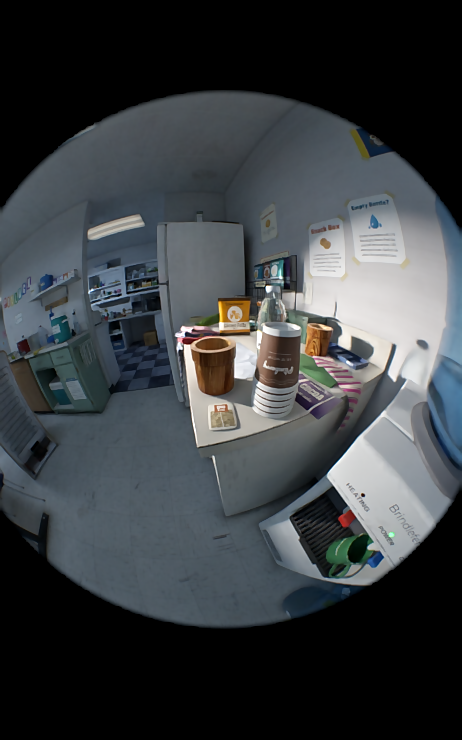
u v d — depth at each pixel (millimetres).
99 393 1396
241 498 415
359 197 182
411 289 184
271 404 229
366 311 384
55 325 808
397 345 281
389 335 308
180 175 793
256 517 569
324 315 599
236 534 474
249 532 480
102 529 320
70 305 1100
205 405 276
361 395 333
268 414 240
